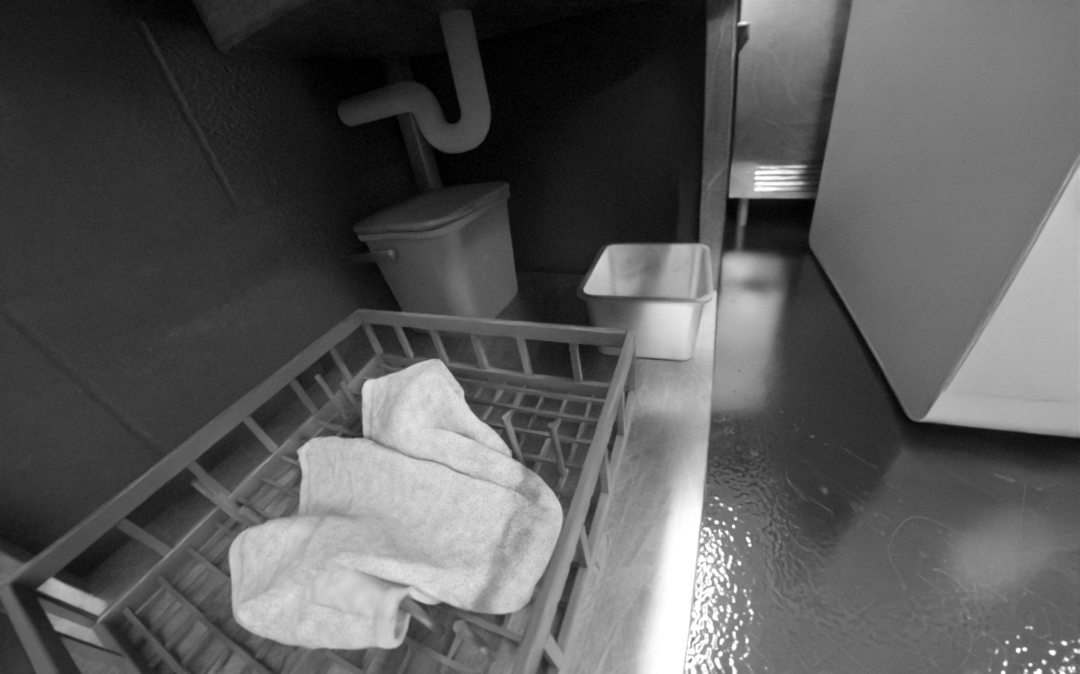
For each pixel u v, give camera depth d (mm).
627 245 546
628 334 353
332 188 544
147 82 322
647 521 292
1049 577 327
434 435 305
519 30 512
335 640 184
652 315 421
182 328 379
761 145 1113
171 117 345
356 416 443
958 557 365
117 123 306
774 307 867
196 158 373
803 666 318
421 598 203
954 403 453
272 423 458
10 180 248
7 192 247
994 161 374
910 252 549
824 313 815
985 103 385
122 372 330
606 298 417
